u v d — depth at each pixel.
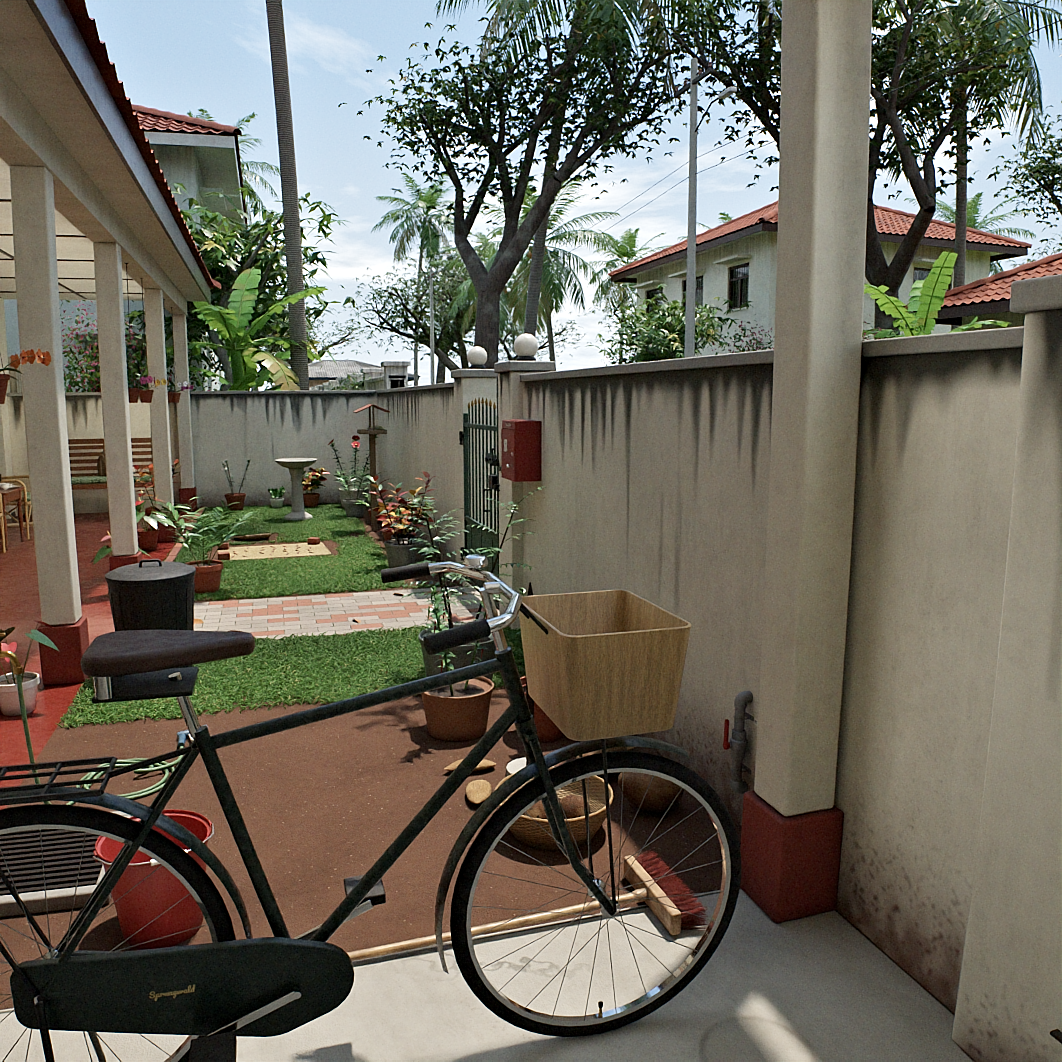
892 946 2.051
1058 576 1.494
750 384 2.588
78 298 10.197
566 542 4.294
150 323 8.047
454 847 1.666
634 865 2.387
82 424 10.435
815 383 2.025
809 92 1.942
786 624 2.151
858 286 2.022
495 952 2.109
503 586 1.580
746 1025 1.840
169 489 8.319
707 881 2.426
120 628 4.079
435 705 3.427
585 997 1.941
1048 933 1.526
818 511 2.079
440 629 3.609
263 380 13.567
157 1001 1.469
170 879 2.060
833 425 2.057
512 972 2.031
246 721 3.660
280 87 12.149
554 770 1.696
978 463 1.749
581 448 4.028
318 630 5.139
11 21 2.706
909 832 1.988
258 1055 1.746
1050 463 1.500
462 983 1.990
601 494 3.810
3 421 9.966
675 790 2.775
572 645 1.497
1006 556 1.689
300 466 9.691
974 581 1.773
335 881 2.427
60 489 3.994
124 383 5.818
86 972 1.424
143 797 2.931
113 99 3.913
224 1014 1.509
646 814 2.836
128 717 3.663
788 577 2.135
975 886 1.702
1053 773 1.514
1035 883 1.556
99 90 3.564
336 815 2.825
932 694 1.904
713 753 2.913
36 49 2.945
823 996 1.928
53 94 3.402
